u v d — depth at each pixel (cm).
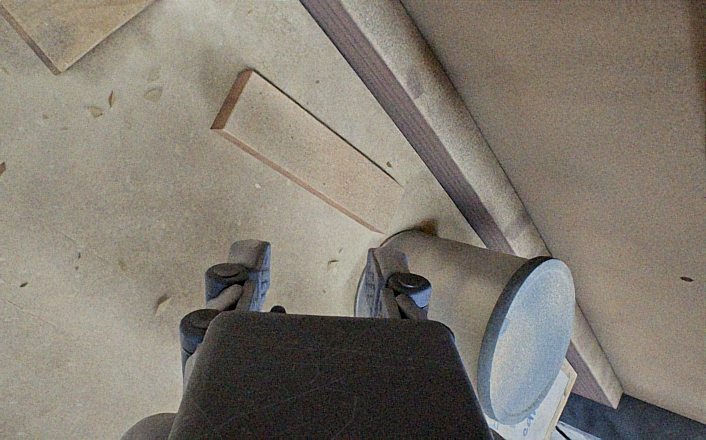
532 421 59.4
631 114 27.1
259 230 28.7
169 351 25.9
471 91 33.7
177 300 25.9
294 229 30.4
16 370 20.8
